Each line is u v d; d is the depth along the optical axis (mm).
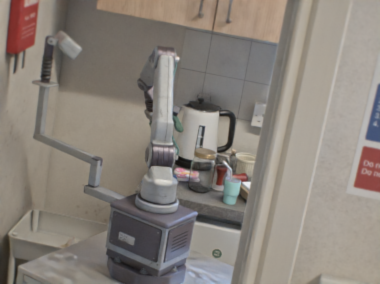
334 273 1240
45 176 3646
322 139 1186
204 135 3234
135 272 2594
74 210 3718
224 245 2993
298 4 1128
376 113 1163
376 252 1221
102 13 3445
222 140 3511
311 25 1128
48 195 3717
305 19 1129
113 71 3508
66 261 2696
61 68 3540
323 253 1234
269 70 3396
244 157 3343
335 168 1195
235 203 3000
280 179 1195
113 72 3509
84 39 3488
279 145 1184
